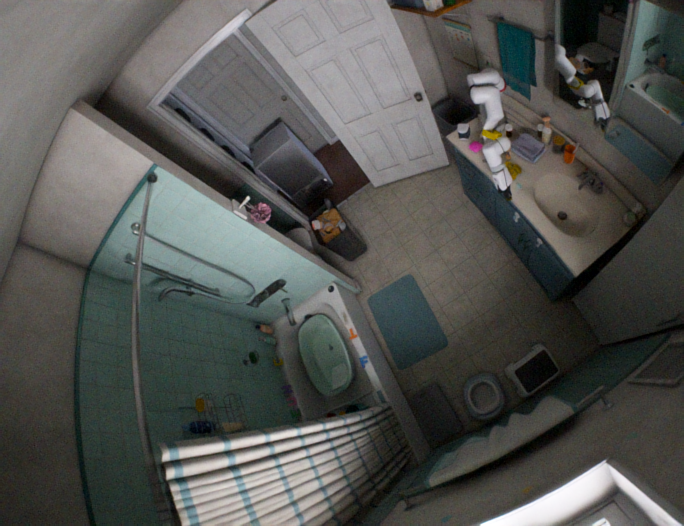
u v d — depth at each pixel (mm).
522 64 1057
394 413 1660
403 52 1499
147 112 1389
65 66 284
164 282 1430
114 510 561
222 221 1309
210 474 497
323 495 727
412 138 2268
